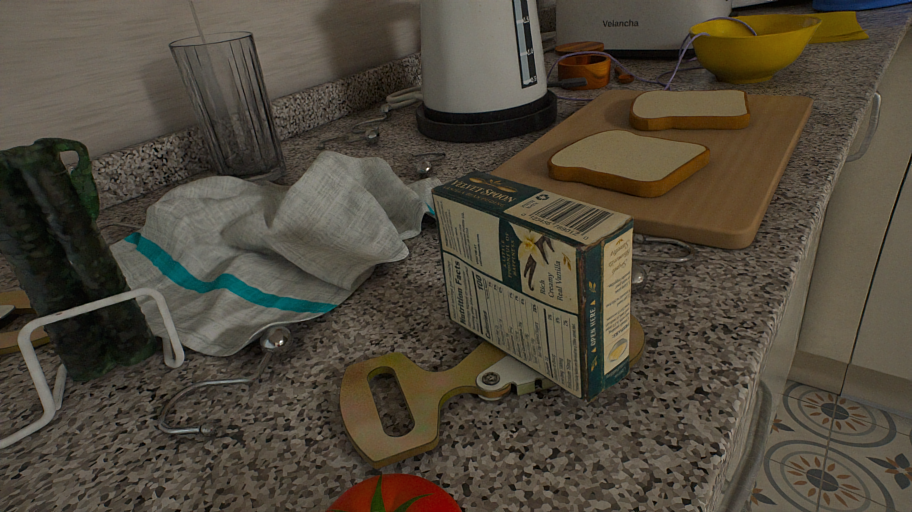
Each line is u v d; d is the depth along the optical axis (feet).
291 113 2.468
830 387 4.798
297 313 1.270
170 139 2.078
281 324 1.162
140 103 2.032
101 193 1.935
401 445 0.880
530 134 2.206
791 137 1.749
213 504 0.863
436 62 2.153
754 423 1.301
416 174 1.900
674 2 2.867
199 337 1.216
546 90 2.314
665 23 2.929
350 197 1.555
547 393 0.984
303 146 2.366
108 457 0.972
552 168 1.646
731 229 1.306
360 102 2.776
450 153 2.112
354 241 1.508
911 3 3.377
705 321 1.112
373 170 1.679
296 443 0.947
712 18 2.685
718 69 2.458
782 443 4.429
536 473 0.847
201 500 0.872
